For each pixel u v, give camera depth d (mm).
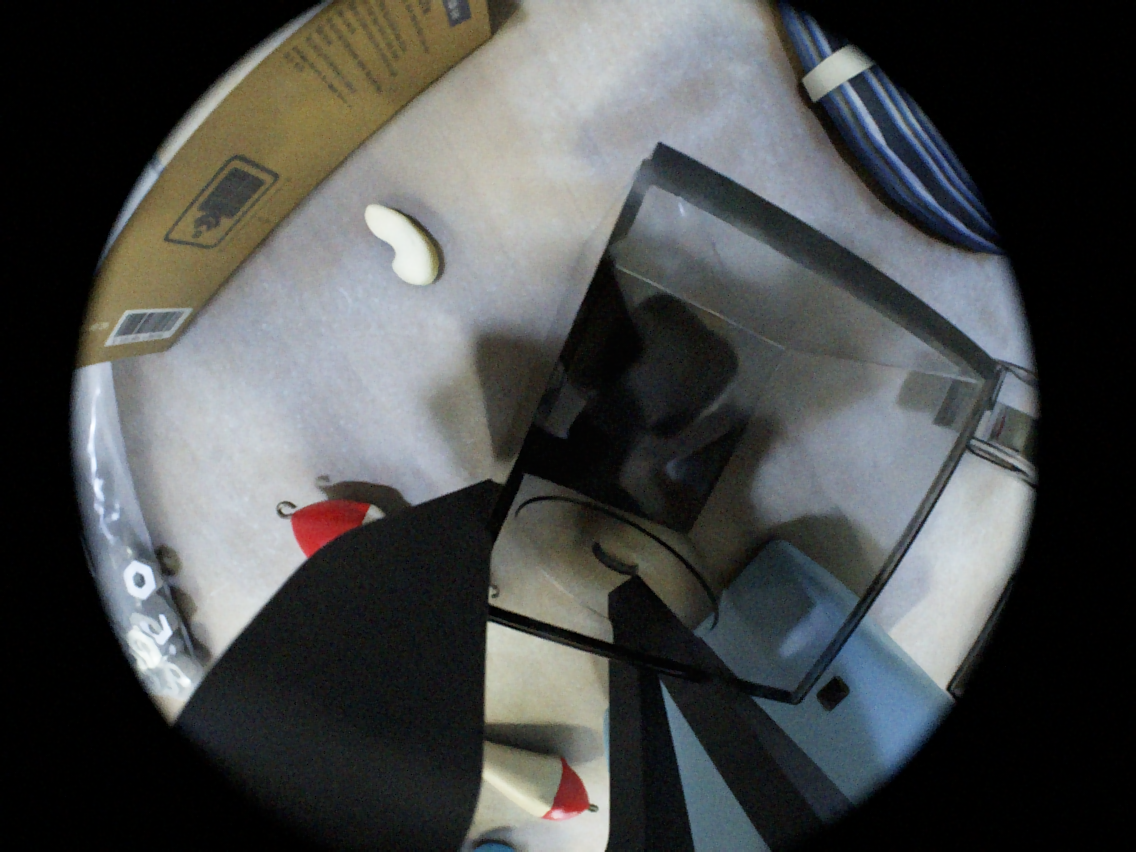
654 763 79
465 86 115
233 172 89
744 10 110
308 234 123
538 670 169
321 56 76
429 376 136
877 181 126
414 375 136
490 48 112
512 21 110
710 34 113
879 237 130
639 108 118
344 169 119
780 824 53
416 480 145
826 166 124
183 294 113
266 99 76
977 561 169
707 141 122
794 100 118
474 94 116
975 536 165
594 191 124
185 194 81
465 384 138
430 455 143
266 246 123
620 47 113
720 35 113
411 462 144
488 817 195
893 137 99
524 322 133
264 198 106
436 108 116
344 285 128
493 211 125
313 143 102
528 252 128
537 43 112
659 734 85
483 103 116
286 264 125
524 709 174
